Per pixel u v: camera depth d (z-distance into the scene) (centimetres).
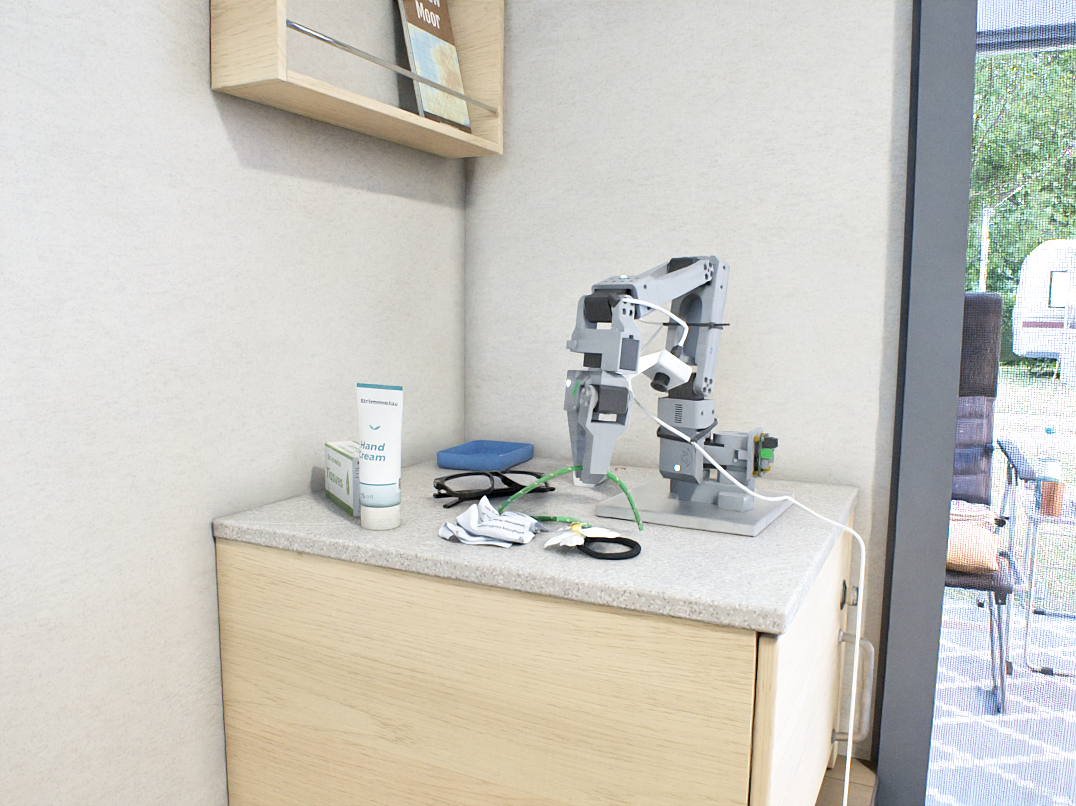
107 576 76.1
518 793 73.8
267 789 87.7
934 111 95.2
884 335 103.3
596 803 70.5
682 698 66.1
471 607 74.0
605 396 75.6
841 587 98.9
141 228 77.1
